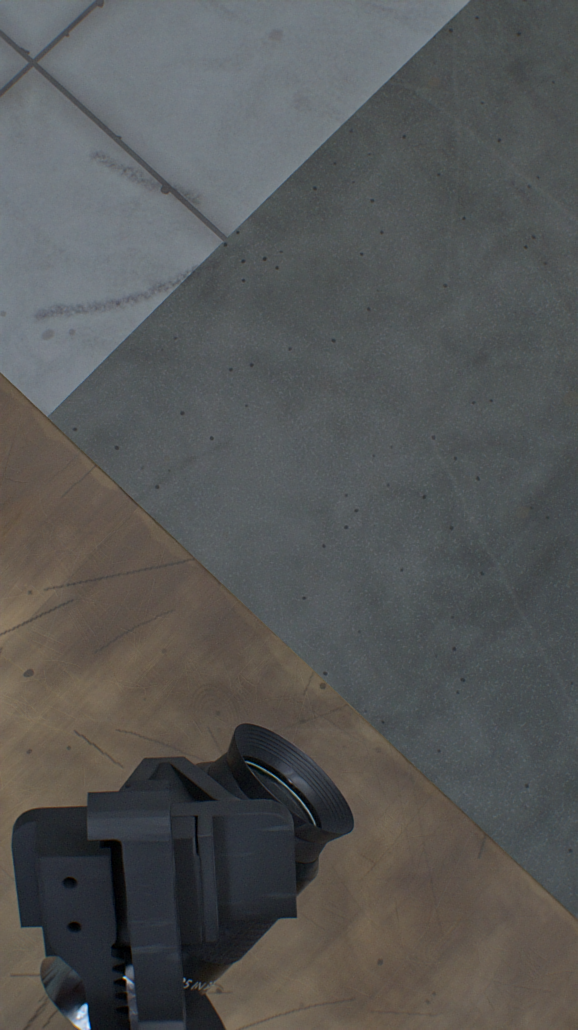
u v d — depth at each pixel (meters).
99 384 1.644
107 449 1.636
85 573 0.713
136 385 1.645
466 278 1.671
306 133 1.684
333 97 1.690
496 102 1.696
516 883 0.703
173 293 1.658
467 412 1.654
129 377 1.646
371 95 1.692
